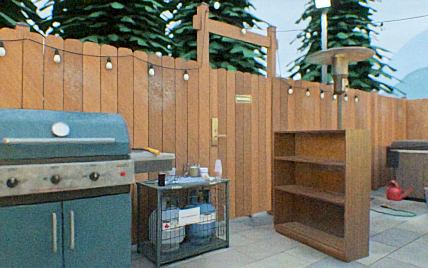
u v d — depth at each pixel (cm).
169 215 242.3
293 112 400.8
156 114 279.4
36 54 220.9
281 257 247.6
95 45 246.8
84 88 241.6
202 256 249.8
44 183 139.6
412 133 617.0
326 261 238.6
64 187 144.8
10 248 134.1
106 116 174.4
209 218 261.8
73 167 147.3
